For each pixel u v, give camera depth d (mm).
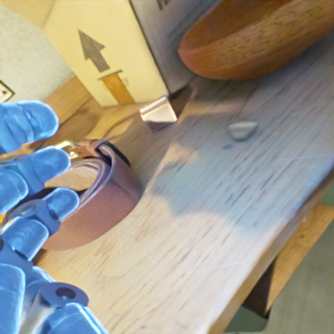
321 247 678
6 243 61
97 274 123
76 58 281
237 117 143
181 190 129
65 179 182
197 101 190
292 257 569
